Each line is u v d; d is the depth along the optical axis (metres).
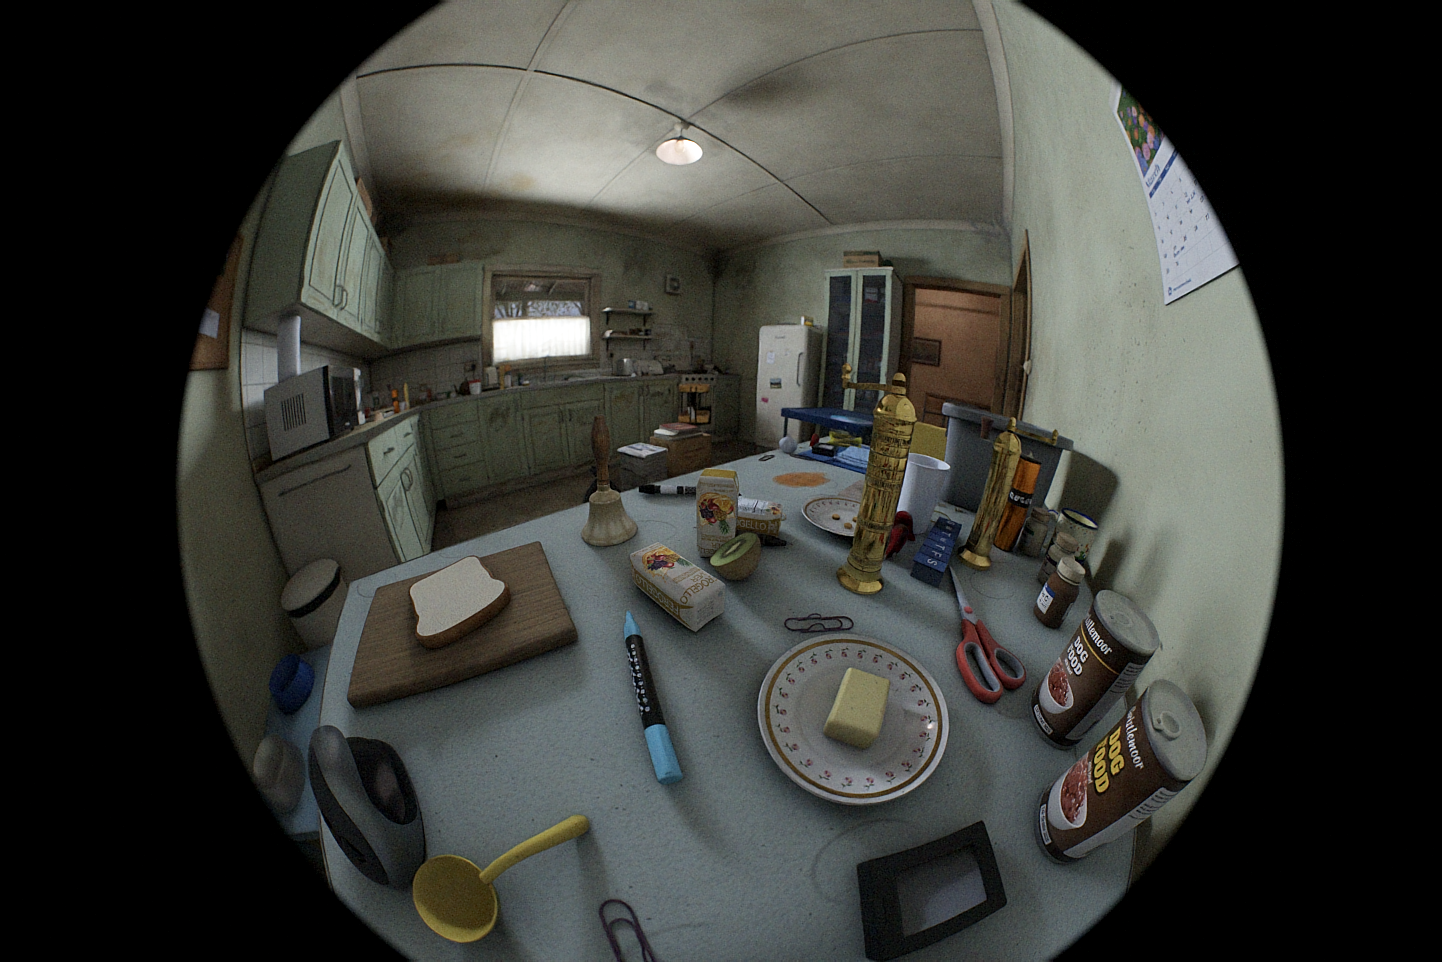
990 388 3.332
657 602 0.280
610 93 0.739
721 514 0.346
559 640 0.222
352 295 0.549
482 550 0.339
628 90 0.749
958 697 0.177
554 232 2.257
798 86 0.747
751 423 4.251
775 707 0.181
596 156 1.360
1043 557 0.353
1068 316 0.512
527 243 2.110
